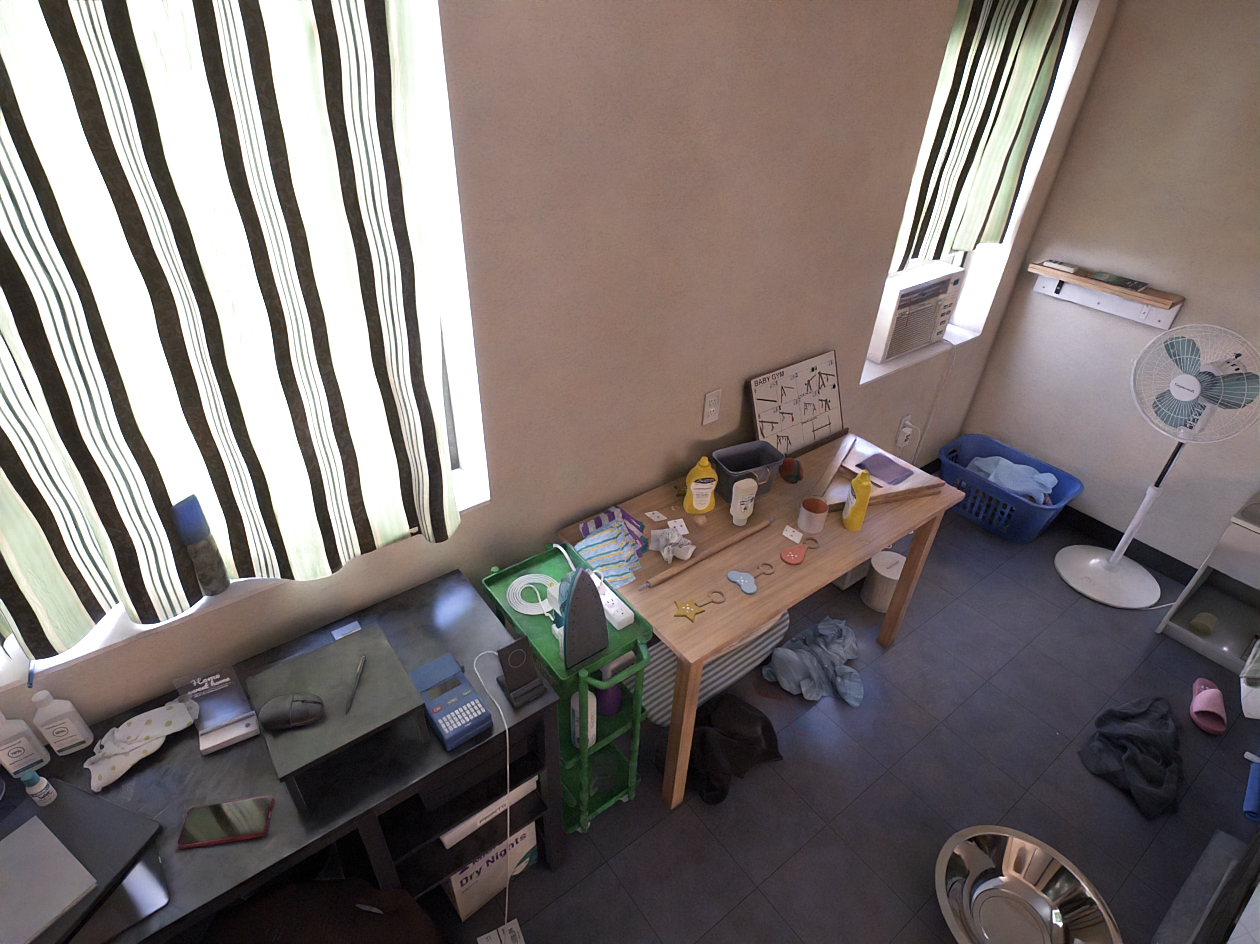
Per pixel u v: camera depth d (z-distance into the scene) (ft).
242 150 3.732
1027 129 8.791
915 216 8.096
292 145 3.998
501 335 5.215
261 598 5.064
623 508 6.904
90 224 3.635
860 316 8.094
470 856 5.340
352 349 4.765
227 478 4.710
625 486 6.988
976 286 10.133
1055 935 5.948
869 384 9.015
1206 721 7.739
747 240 6.326
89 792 4.246
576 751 5.829
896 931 5.977
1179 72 7.973
